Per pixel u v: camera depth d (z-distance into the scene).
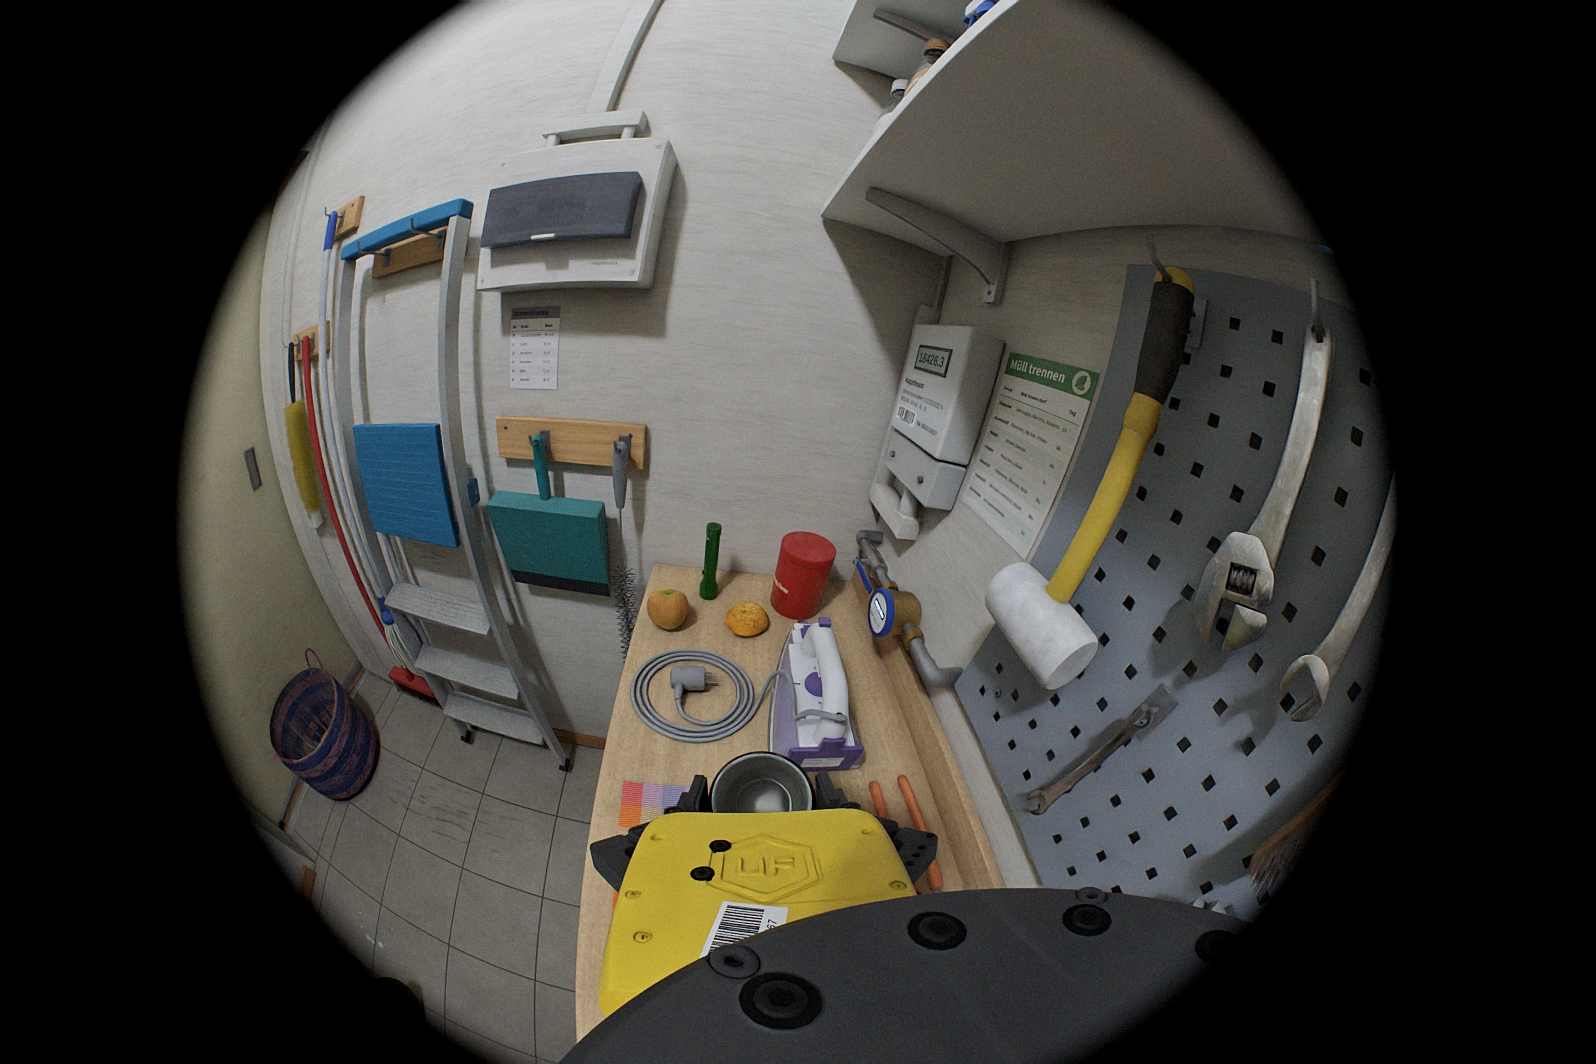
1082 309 0.253
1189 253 0.115
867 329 0.558
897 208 0.324
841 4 0.189
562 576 0.673
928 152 0.202
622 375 0.550
